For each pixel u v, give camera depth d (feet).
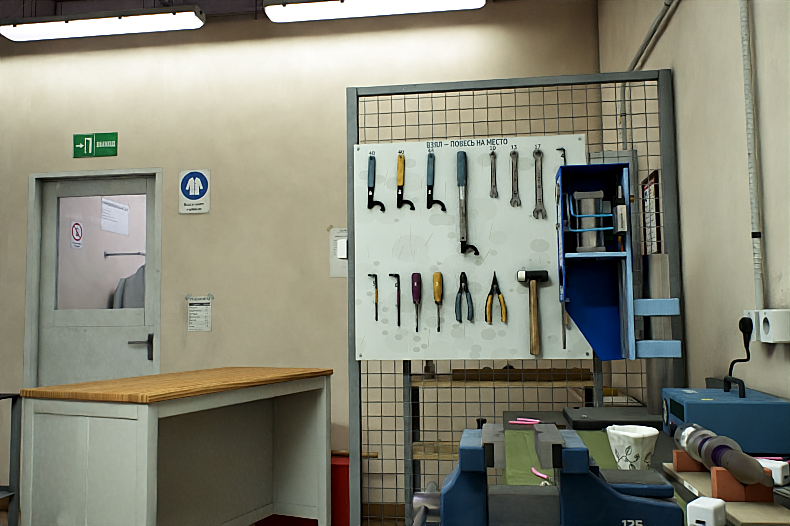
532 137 8.080
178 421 9.589
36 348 14.530
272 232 13.832
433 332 8.062
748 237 5.796
